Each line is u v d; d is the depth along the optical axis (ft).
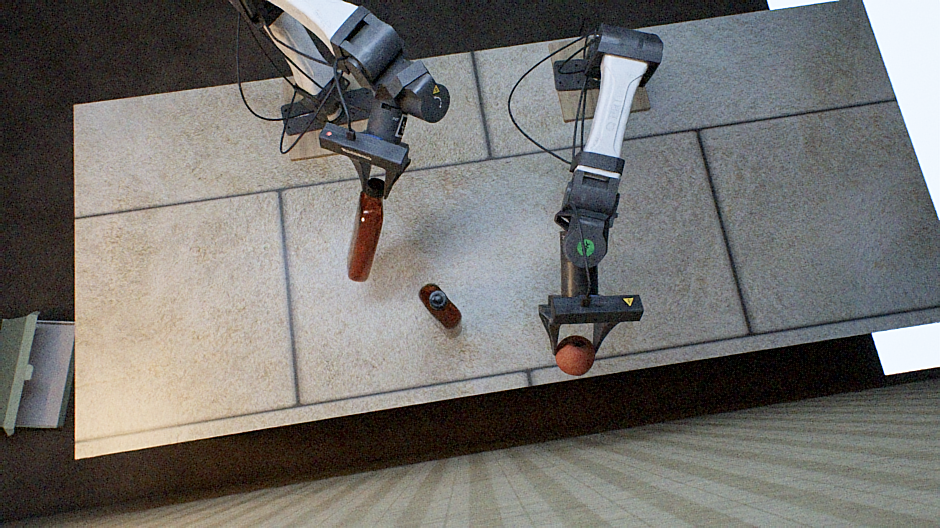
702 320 3.967
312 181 4.189
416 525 1.870
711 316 3.973
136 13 7.341
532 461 3.261
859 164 4.221
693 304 3.991
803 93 4.347
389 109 3.000
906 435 2.090
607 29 2.924
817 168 4.214
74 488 6.087
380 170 4.208
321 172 4.204
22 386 5.734
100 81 7.130
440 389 3.862
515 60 4.407
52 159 6.903
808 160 4.228
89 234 4.098
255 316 3.970
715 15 7.345
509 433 6.211
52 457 6.156
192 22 7.315
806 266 4.052
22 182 6.838
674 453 2.607
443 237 4.096
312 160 4.225
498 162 4.223
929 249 4.080
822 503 1.323
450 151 4.242
